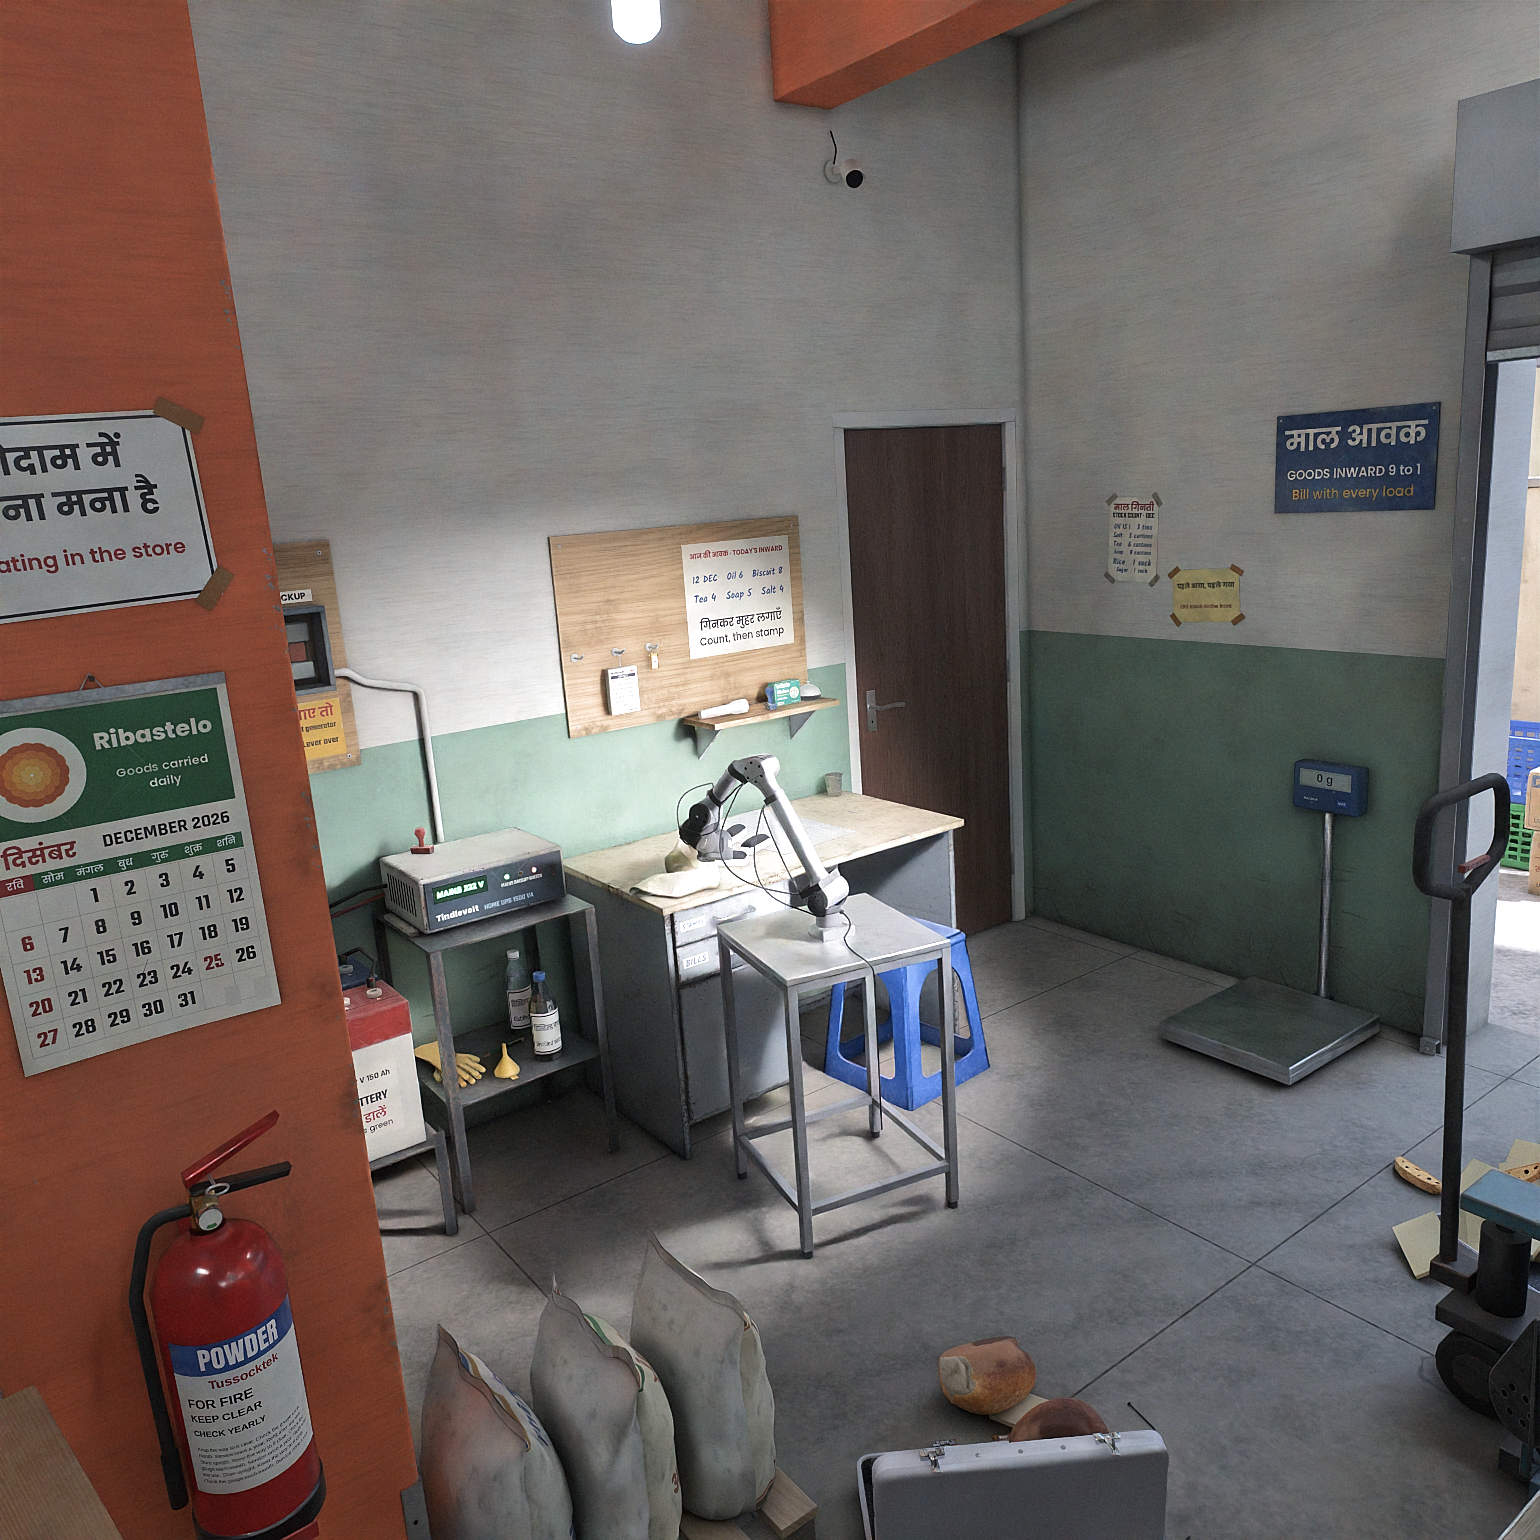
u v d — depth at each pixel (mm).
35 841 1353
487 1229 3162
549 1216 3201
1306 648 3927
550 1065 3375
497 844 3408
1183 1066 3767
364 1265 1662
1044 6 3173
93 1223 1448
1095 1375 2514
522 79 3320
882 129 4068
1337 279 3630
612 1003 3614
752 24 3719
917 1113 3594
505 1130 3656
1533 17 3114
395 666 3344
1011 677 4838
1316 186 3628
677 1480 2025
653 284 3645
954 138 4260
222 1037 1506
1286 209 3712
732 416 3879
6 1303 1404
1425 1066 3669
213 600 1426
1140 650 4441
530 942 3710
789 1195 2990
